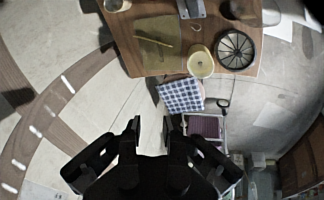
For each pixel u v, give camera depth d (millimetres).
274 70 504
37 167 182
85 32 236
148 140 791
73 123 283
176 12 213
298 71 329
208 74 269
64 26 163
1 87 77
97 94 355
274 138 1072
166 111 1145
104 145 91
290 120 734
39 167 188
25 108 147
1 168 90
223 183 68
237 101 941
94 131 363
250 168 1452
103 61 346
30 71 135
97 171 89
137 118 132
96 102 357
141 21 254
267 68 534
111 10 197
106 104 403
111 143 100
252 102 867
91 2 188
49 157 216
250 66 253
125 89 501
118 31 303
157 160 79
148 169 72
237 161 1496
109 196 55
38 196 171
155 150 936
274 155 1339
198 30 246
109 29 323
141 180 64
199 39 273
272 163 1406
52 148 225
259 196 1295
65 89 240
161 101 979
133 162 69
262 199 1238
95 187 59
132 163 68
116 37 326
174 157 73
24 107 144
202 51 235
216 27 216
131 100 557
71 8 144
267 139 1149
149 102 758
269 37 325
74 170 66
